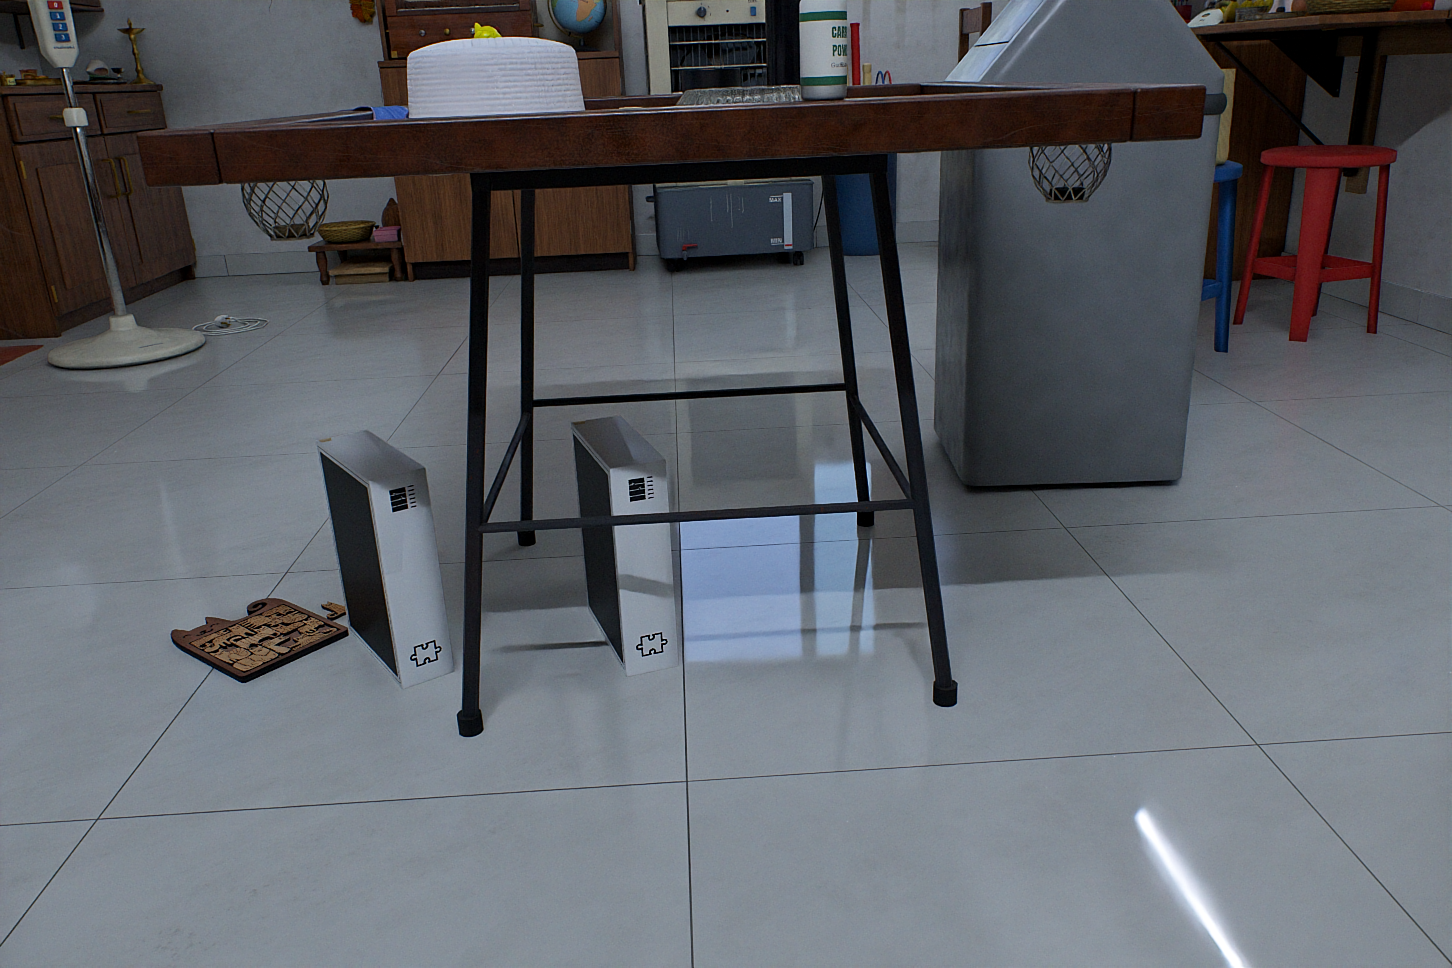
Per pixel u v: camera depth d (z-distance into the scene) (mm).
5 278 3404
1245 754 1153
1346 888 963
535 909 980
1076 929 931
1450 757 1133
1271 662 1324
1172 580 1542
